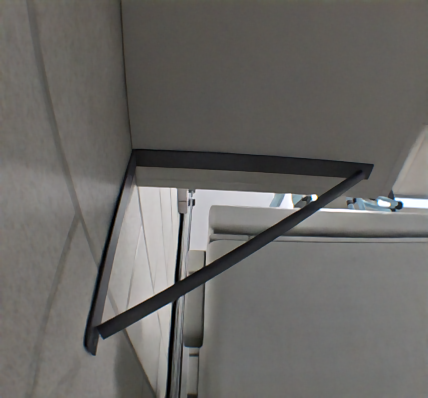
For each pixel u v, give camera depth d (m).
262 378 0.393
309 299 0.478
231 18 0.348
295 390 0.381
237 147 0.479
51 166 0.220
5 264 0.159
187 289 0.345
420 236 0.583
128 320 0.314
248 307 0.466
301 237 0.559
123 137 0.430
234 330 0.441
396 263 0.525
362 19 0.336
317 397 0.373
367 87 0.401
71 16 0.215
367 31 0.346
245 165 0.496
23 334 0.174
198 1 0.334
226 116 0.443
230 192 1.806
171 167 0.501
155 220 0.787
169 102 0.429
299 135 0.461
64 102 0.230
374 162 0.490
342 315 0.459
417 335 0.429
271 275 0.505
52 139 0.218
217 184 0.529
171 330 1.369
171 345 1.382
